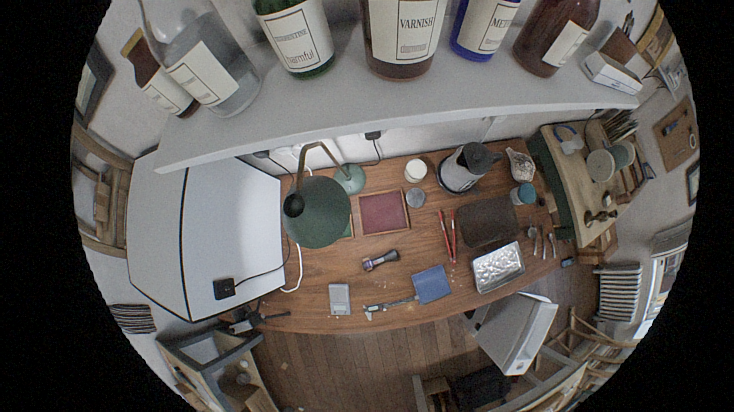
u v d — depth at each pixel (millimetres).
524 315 533
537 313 474
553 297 1065
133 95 175
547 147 753
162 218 253
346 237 658
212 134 170
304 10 120
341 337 1058
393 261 642
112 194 219
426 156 800
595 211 553
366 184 756
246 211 502
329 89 186
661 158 449
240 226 457
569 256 1183
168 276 203
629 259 691
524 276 587
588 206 566
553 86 193
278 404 639
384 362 969
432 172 772
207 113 183
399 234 680
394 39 135
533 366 773
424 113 173
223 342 789
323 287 602
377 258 620
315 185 293
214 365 403
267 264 535
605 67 169
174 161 157
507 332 553
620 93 208
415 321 550
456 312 556
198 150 162
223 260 351
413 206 712
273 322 530
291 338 1026
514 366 379
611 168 435
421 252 652
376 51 154
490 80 191
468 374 858
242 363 698
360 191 745
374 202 721
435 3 108
